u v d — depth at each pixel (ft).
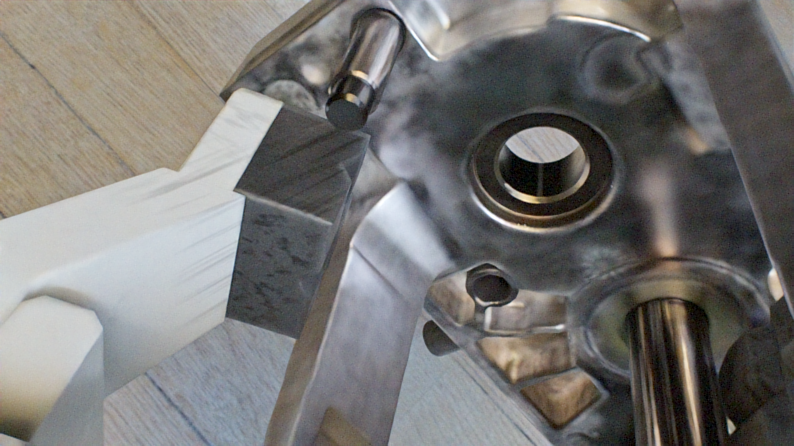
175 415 1.123
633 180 0.267
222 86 1.317
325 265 0.245
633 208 0.275
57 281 0.169
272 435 0.228
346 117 0.212
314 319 0.260
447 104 0.262
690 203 0.269
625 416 0.356
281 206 0.207
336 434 0.246
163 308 0.211
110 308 0.191
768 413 0.249
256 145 0.223
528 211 0.294
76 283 0.174
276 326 0.245
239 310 0.243
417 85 0.259
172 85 1.293
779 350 0.254
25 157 1.190
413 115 0.268
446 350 0.363
